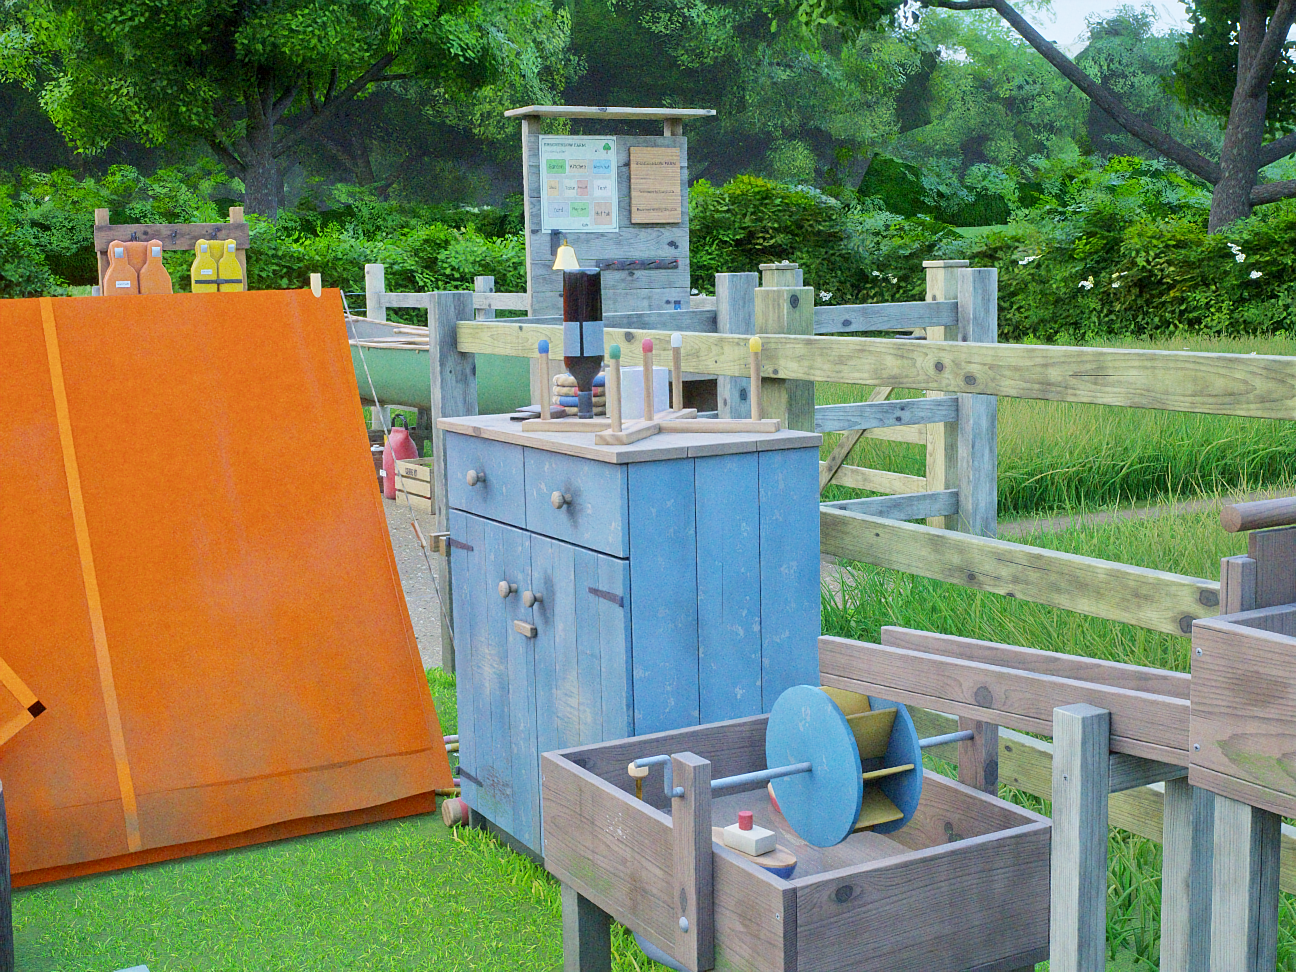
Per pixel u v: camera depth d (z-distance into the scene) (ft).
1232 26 77.369
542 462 10.429
